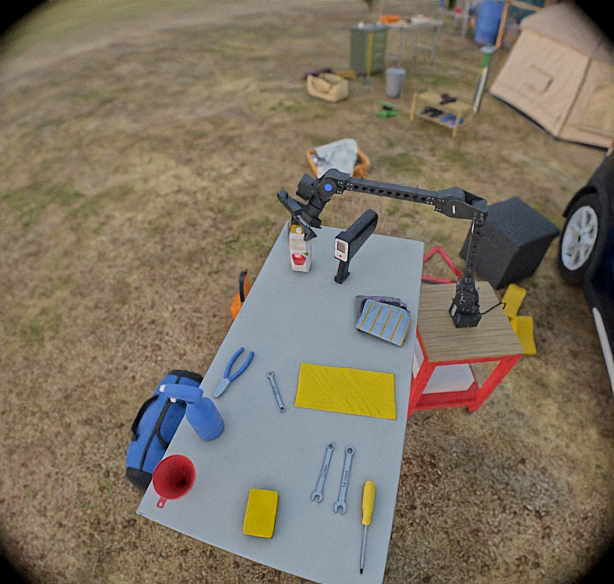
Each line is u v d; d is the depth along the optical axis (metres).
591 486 1.417
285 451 0.926
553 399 1.726
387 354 1.117
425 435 1.648
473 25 8.137
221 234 2.738
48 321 2.200
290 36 7.781
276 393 1.035
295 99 4.711
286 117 4.275
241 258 2.541
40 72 7.568
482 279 2.320
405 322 1.170
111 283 2.416
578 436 1.583
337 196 3.040
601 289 1.750
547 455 1.538
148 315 2.208
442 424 1.679
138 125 4.373
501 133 3.881
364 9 10.855
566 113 3.651
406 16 9.816
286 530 0.798
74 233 2.840
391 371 1.076
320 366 1.092
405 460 1.575
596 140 3.644
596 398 1.707
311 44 7.092
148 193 3.198
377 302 1.229
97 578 1.257
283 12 10.727
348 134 3.881
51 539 1.348
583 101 3.491
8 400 1.812
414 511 1.426
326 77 4.754
